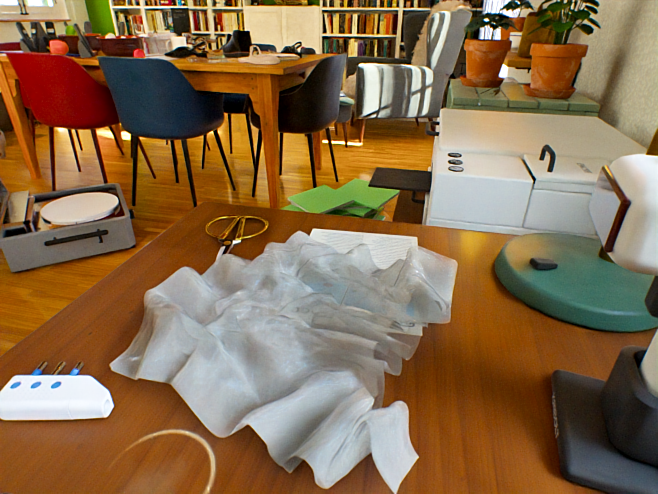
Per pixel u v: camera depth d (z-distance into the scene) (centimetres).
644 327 34.7
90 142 361.4
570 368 31.4
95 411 26.2
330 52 436.7
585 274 38.3
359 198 157.7
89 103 225.0
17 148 343.1
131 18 468.1
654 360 22.6
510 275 39.8
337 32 425.7
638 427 22.4
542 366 31.6
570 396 27.6
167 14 457.7
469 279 42.0
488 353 32.7
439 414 27.7
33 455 24.8
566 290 36.6
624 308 34.6
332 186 273.3
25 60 213.0
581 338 34.4
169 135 211.2
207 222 53.0
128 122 213.2
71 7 476.6
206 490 23.1
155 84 196.8
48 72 213.6
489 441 25.9
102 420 27.0
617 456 23.8
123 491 23.0
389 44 419.5
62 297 163.4
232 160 320.4
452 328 35.3
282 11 424.1
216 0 438.0
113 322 35.6
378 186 83.0
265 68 195.4
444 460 24.8
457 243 48.7
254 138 378.7
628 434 22.9
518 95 106.0
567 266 39.5
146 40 254.0
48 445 25.4
